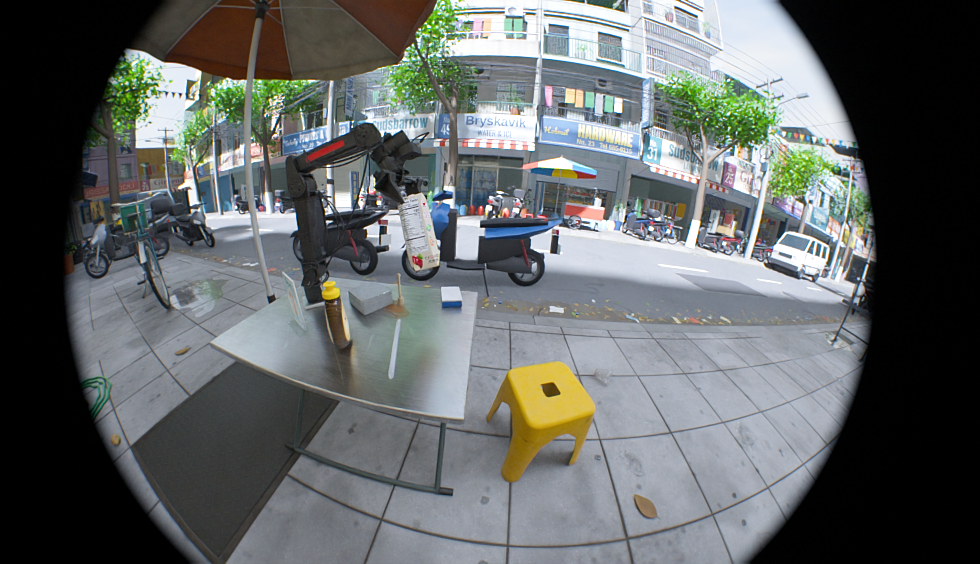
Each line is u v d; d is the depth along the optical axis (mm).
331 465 546
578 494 513
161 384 521
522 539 396
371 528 394
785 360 831
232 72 839
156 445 285
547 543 377
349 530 372
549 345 1342
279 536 282
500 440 740
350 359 434
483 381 1049
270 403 715
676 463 525
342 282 808
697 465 484
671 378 976
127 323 708
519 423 563
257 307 1411
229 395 668
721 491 345
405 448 680
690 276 3309
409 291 783
